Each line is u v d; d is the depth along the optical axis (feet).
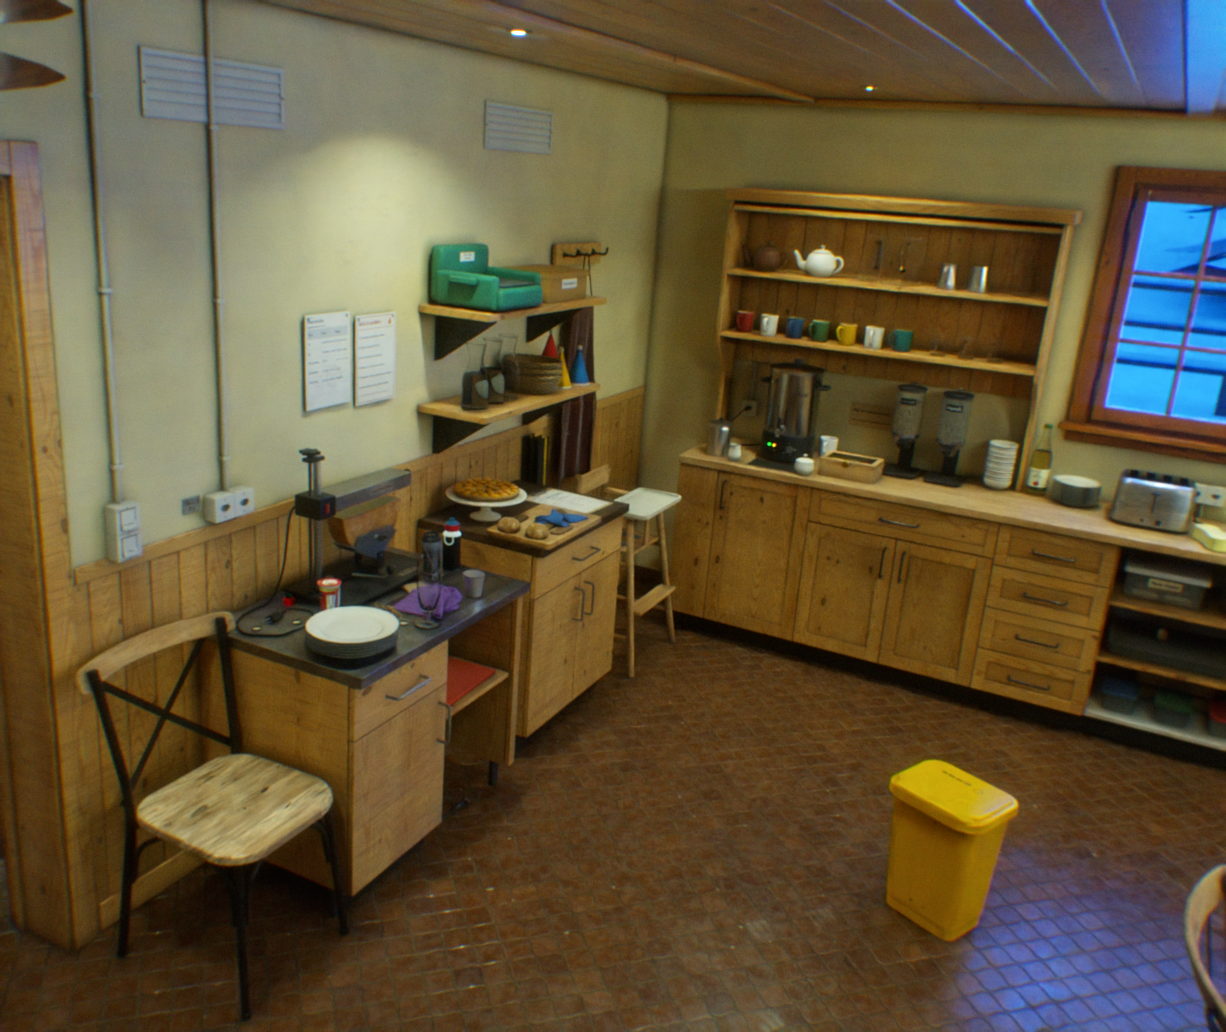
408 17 10.219
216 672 10.633
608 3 8.463
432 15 9.938
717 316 18.122
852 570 16.286
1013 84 12.566
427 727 11.086
